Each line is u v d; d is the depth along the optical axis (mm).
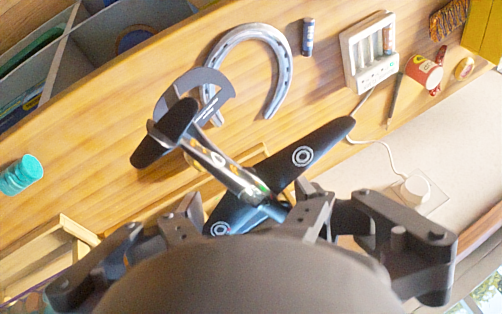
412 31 421
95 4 752
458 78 555
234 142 426
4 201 320
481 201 469
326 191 132
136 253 126
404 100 539
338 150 556
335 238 128
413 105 565
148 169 392
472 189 489
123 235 119
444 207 488
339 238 519
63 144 311
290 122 447
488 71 641
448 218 474
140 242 126
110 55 580
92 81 281
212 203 483
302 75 394
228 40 307
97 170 356
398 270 79
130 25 554
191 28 289
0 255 360
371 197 119
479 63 573
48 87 359
